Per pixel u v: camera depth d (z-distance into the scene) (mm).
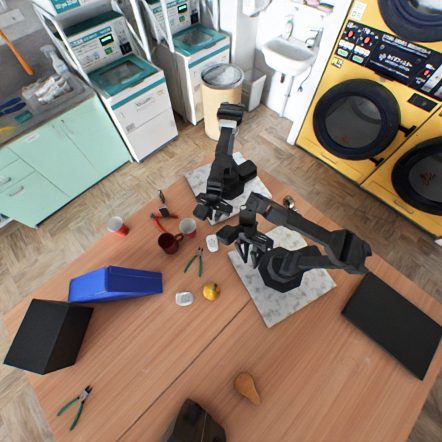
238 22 1846
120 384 768
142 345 828
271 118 2540
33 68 1532
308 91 1781
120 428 707
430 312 849
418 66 1165
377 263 952
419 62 1151
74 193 1967
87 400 746
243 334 840
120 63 1721
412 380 745
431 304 863
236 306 889
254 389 725
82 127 1623
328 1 1510
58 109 1420
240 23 1868
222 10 1841
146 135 2018
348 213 1934
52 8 1105
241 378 730
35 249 1846
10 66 1433
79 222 1961
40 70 1570
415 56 1147
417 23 1033
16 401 1340
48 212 1888
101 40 1573
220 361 798
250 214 550
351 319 816
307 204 1103
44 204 1808
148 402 742
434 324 794
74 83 1555
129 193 2094
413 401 716
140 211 1108
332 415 710
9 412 1312
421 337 775
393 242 1794
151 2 1652
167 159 2280
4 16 1255
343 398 731
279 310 860
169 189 1166
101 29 1526
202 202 772
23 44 1408
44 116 1391
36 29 1407
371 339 799
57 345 701
